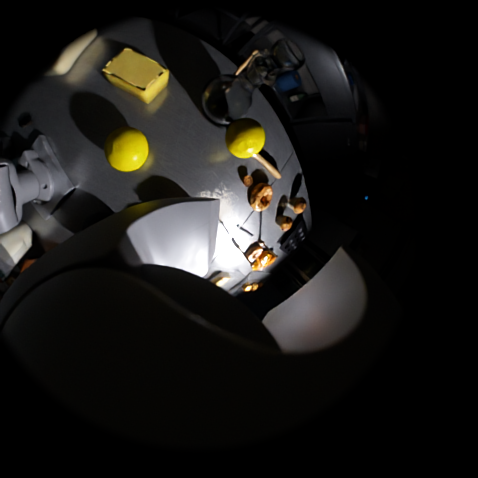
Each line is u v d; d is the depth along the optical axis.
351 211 1.021
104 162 0.142
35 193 0.076
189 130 0.156
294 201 0.311
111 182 0.167
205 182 0.225
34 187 0.069
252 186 0.262
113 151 0.100
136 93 0.082
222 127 0.164
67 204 0.148
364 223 0.762
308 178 1.457
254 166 0.230
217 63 0.074
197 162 0.197
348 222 1.064
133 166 0.131
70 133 0.084
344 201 0.882
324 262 0.986
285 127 0.847
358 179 0.490
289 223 0.318
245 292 0.833
